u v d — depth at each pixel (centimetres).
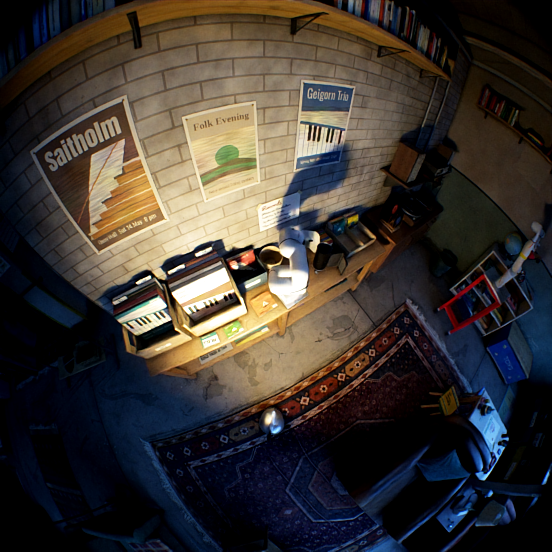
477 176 144.0
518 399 94.6
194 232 97.9
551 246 73.0
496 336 149.3
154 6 12.4
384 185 162.7
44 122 20.9
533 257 87.1
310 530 61.0
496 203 133.1
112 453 86.6
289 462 111.6
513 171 97.3
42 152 26.6
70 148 34.5
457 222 195.0
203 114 57.3
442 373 149.7
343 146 105.5
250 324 117.2
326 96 73.6
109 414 113.4
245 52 44.7
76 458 61.0
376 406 139.5
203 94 51.4
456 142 148.7
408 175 125.3
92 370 136.6
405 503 51.0
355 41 51.5
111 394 127.3
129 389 135.6
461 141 142.0
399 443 88.2
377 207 193.7
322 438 125.0
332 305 202.1
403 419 117.2
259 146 81.1
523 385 102.3
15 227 29.9
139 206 69.2
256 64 50.3
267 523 67.8
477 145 125.7
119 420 112.9
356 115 90.4
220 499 82.5
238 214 106.0
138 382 142.0
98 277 77.3
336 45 52.0
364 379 156.2
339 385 154.2
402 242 175.4
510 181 105.7
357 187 146.4
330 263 139.7
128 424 113.2
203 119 58.8
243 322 117.8
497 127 91.2
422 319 189.6
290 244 88.2
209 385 151.0
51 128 24.5
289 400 146.7
